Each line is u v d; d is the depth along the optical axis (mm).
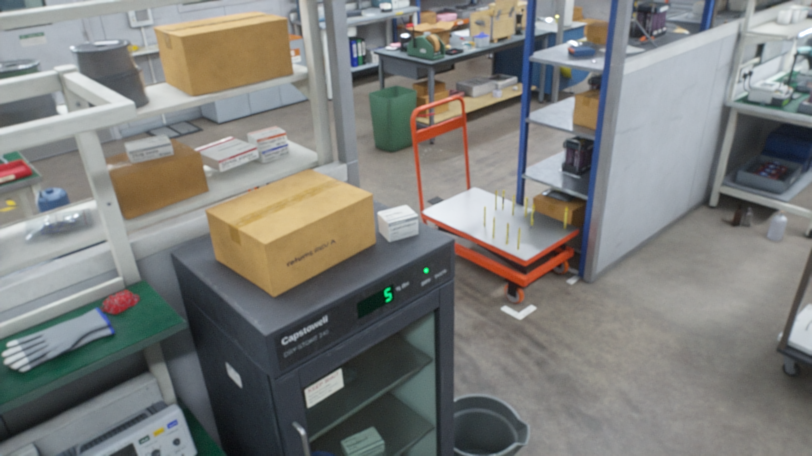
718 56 3738
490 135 5888
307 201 1546
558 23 6260
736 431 2587
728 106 4132
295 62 6897
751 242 3939
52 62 5629
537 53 3445
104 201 1457
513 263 3406
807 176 4322
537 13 10160
